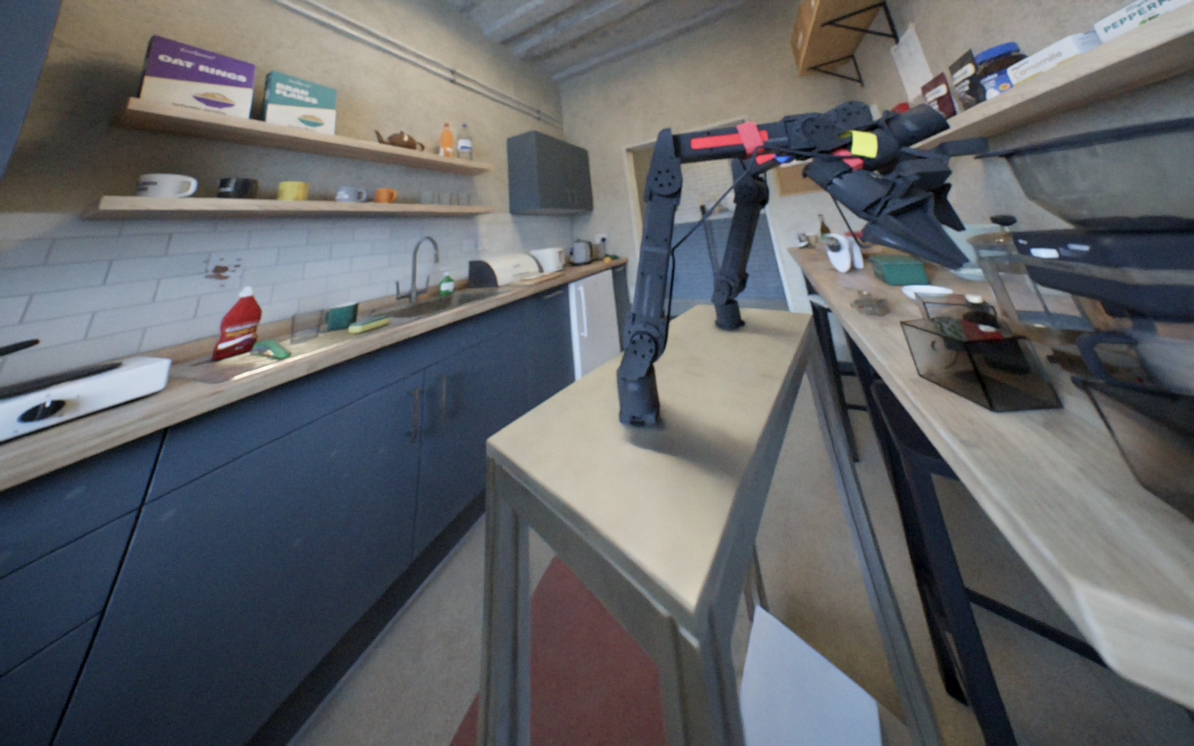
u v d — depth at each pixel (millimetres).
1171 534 236
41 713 579
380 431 951
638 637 238
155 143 1055
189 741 672
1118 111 683
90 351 911
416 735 772
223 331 976
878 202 394
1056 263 353
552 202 2366
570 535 293
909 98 1377
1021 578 922
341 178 1448
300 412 818
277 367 787
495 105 2448
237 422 737
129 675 628
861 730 552
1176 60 517
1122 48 479
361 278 1432
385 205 1399
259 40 1317
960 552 978
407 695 829
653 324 426
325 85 1474
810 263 1373
